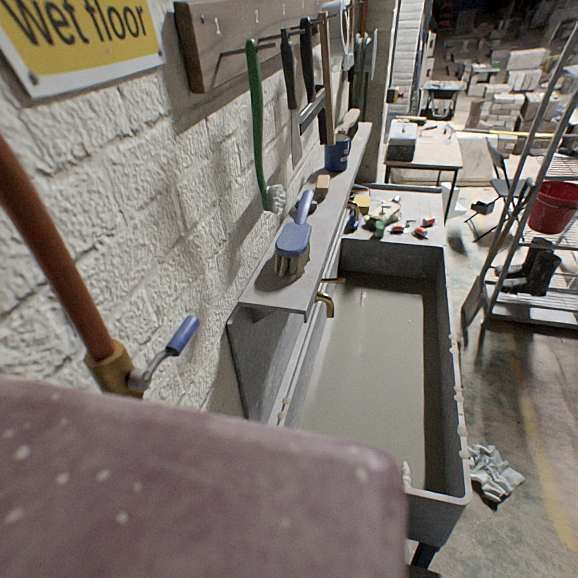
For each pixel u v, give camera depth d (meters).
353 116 1.446
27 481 0.177
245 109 0.697
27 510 0.168
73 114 0.340
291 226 0.837
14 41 0.294
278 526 0.158
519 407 2.148
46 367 0.344
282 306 0.720
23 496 0.172
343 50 1.026
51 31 0.317
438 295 1.798
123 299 0.432
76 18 0.337
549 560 1.619
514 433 2.027
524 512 1.737
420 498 0.975
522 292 2.547
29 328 0.322
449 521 1.017
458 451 1.081
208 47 0.499
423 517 1.036
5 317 0.302
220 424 0.198
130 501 0.167
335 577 0.145
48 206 0.325
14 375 0.316
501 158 2.974
